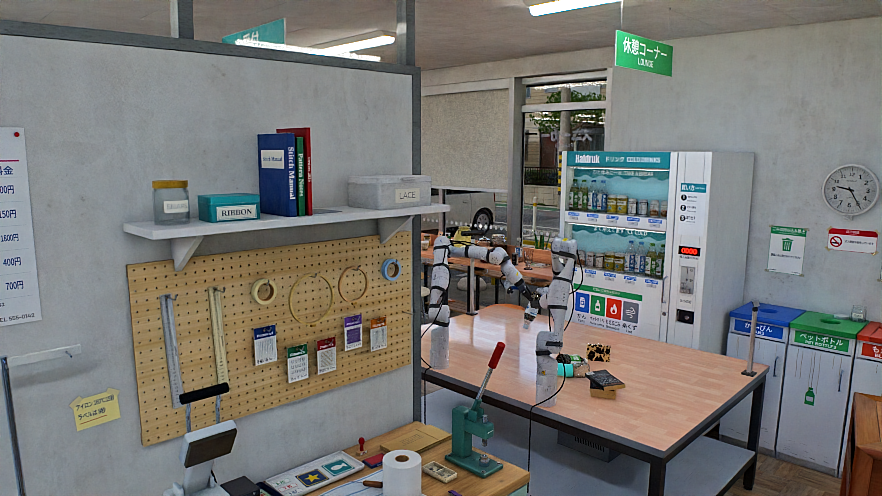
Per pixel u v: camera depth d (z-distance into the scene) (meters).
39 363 1.329
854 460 2.049
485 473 1.781
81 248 1.366
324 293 1.828
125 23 3.651
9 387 1.233
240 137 1.605
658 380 2.991
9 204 1.253
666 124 4.268
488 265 5.021
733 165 3.602
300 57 1.698
